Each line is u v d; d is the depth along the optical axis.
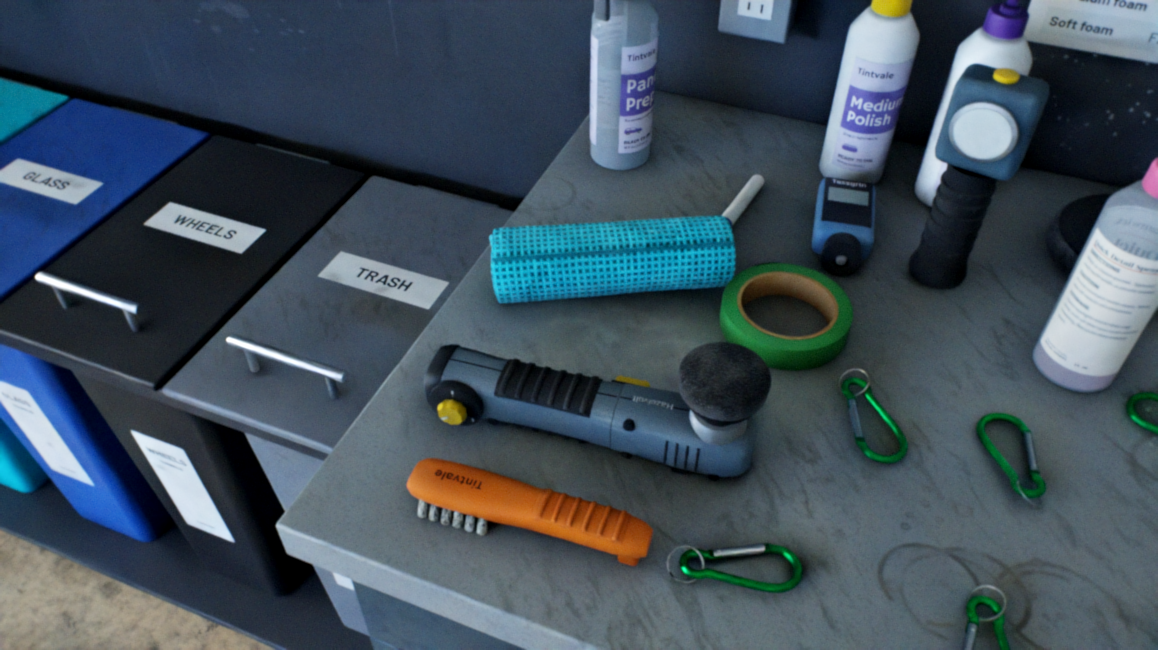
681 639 0.569
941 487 0.651
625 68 0.847
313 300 1.065
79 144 1.294
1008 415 0.689
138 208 1.189
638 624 0.576
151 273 1.098
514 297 0.758
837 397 0.712
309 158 1.278
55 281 1.022
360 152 1.295
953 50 0.890
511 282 0.746
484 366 0.667
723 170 0.929
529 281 0.747
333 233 1.153
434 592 0.599
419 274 1.097
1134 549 0.615
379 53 1.166
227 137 1.384
